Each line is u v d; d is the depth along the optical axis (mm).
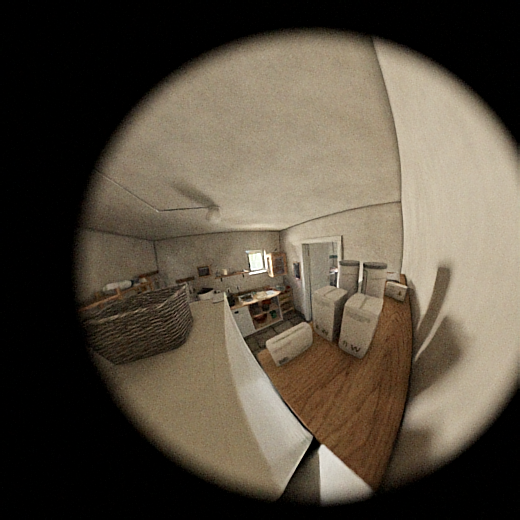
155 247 709
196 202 499
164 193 217
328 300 174
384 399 58
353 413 52
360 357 138
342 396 79
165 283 901
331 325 179
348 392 83
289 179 584
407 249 550
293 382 105
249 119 125
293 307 2834
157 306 72
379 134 186
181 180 231
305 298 2338
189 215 630
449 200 56
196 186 343
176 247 1048
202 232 1347
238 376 113
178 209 442
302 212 1364
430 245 149
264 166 410
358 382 95
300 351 163
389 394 62
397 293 311
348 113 129
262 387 217
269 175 503
